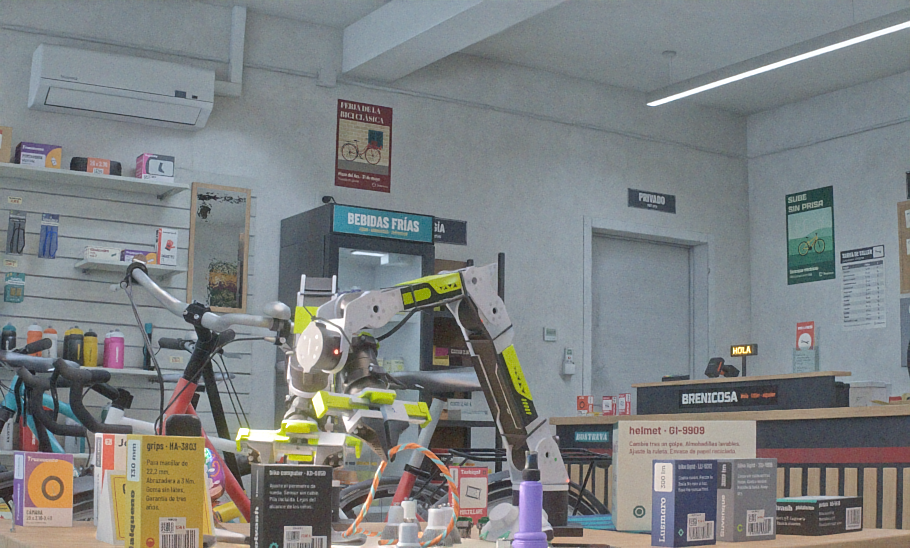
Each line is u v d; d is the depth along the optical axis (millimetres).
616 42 6927
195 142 6256
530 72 7433
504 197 7231
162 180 5926
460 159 7099
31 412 3131
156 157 5922
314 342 1786
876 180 7358
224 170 6326
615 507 2218
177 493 1427
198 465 1450
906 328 6968
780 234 8025
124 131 6058
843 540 1862
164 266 5832
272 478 1479
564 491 2068
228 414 6175
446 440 6847
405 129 6927
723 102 8074
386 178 6825
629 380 7783
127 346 5945
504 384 2006
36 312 5709
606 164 7666
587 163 7587
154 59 6180
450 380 2780
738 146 8307
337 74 6735
